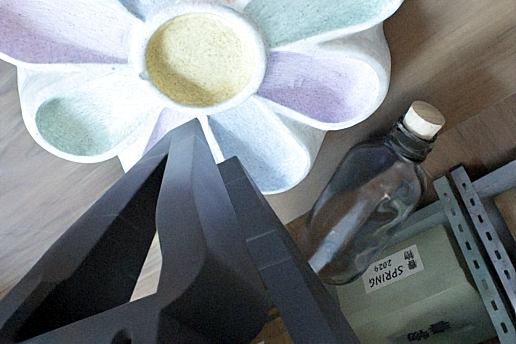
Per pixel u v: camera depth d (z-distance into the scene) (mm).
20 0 180
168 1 175
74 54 190
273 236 140
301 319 124
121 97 205
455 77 228
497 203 1238
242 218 149
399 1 182
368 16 186
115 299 112
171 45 191
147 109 208
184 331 81
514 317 1431
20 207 264
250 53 193
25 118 204
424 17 207
